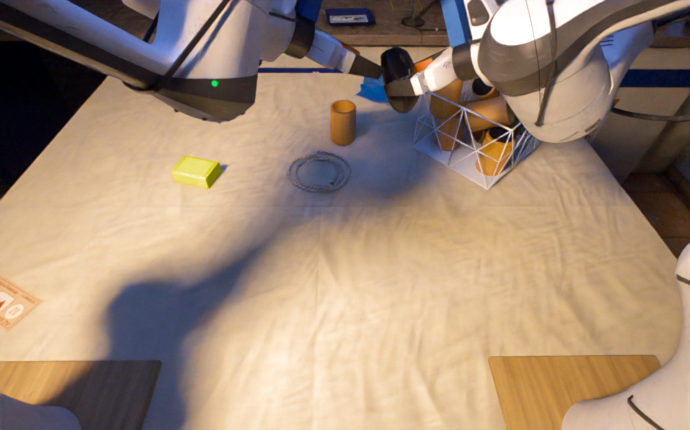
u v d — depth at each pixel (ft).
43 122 6.830
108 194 2.906
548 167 3.191
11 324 2.165
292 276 2.414
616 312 2.266
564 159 3.268
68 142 3.349
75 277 2.390
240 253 2.534
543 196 2.948
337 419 1.849
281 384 1.959
